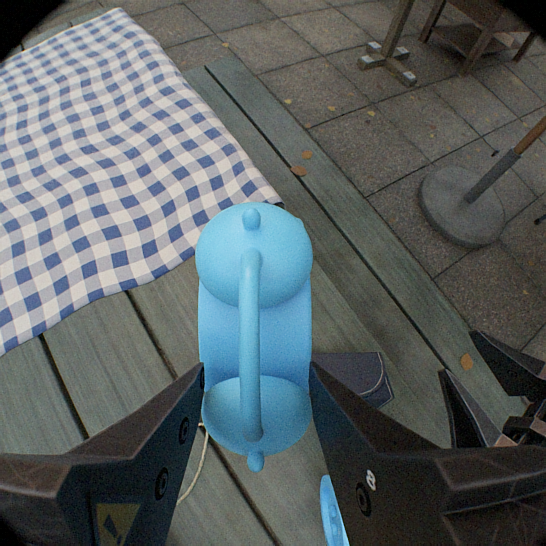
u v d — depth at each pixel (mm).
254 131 1000
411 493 55
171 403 88
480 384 798
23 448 380
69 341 437
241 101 1042
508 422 223
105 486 53
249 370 87
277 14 2000
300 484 411
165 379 437
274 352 124
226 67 1098
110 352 440
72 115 578
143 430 74
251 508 397
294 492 406
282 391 113
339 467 90
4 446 376
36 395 406
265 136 1005
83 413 408
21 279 457
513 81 2107
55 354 429
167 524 82
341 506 89
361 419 82
